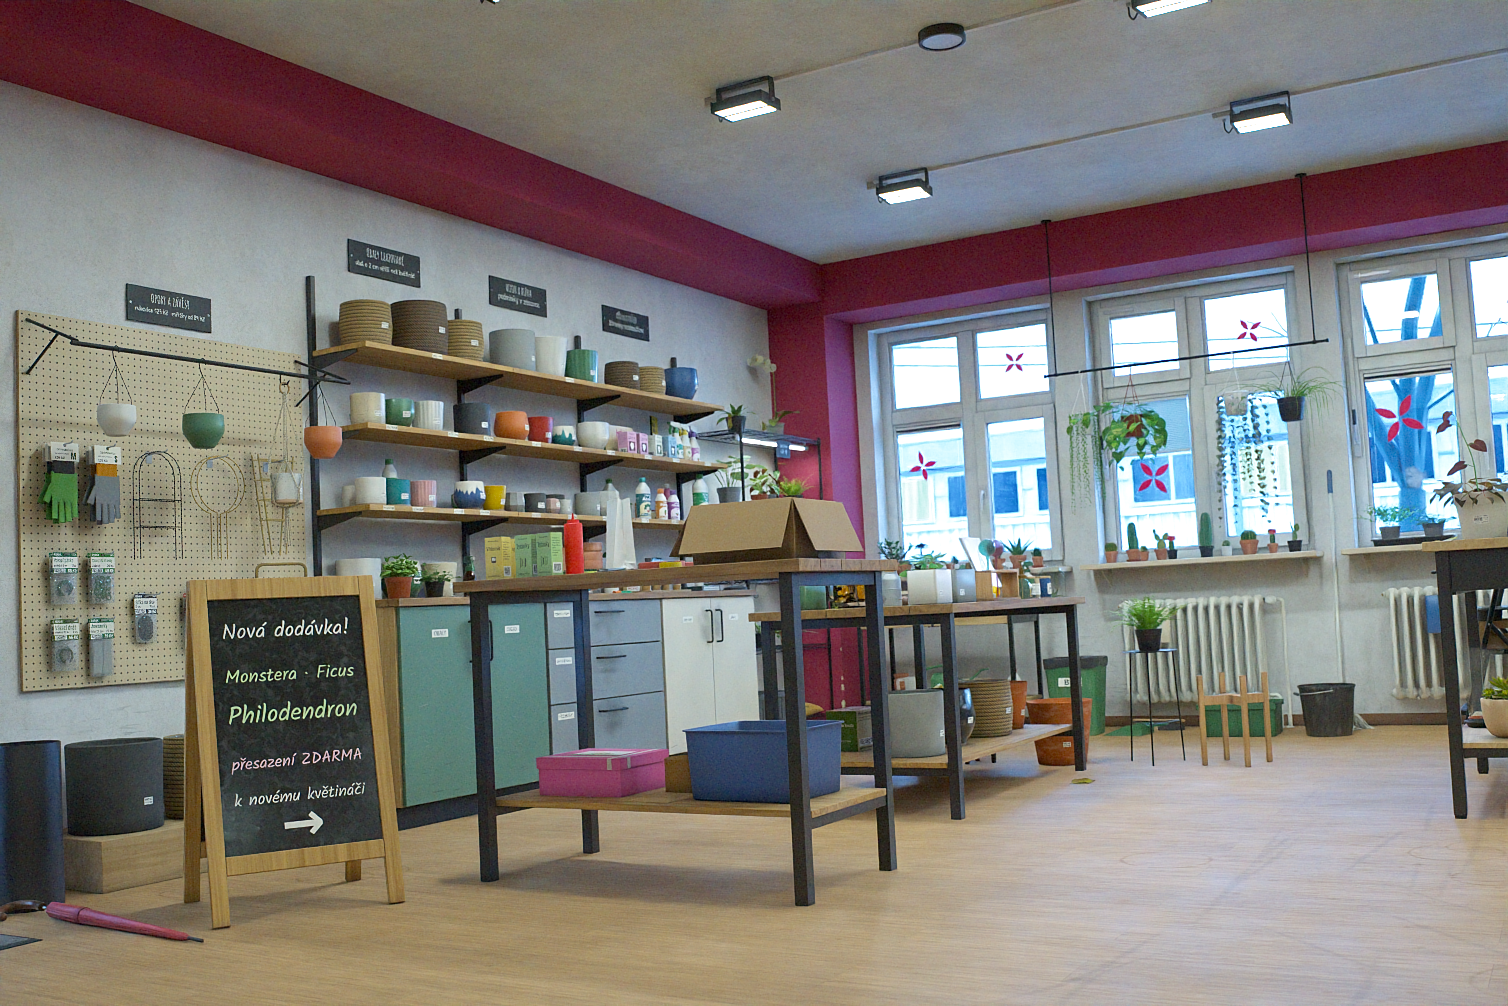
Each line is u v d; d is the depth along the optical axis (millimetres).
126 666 4837
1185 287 8116
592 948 3306
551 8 4856
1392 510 7226
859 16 5052
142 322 5021
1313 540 7711
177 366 5111
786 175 6895
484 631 4274
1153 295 8210
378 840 3961
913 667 8762
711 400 8280
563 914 3704
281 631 4014
